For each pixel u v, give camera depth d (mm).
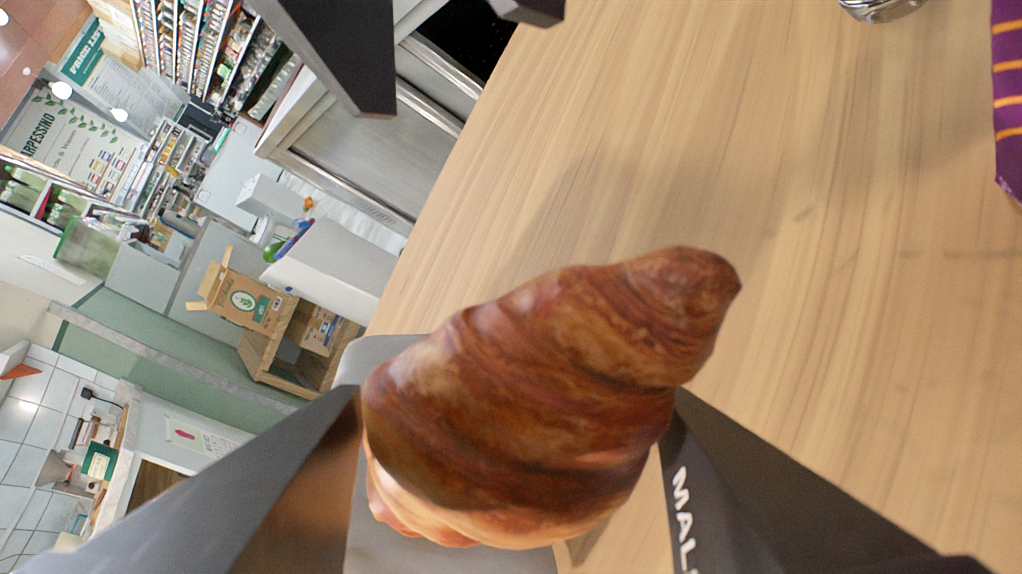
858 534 60
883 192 155
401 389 106
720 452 89
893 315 138
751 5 244
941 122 144
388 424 102
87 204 2878
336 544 99
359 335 2462
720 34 254
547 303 94
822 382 149
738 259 194
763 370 168
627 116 286
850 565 54
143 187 7470
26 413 1363
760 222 193
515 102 399
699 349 89
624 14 337
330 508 98
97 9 4749
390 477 116
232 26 4495
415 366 106
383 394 107
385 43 139
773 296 176
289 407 1957
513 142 372
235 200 6598
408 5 886
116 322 1662
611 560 177
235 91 6952
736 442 92
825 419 143
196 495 72
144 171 7311
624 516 183
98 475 1091
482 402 95
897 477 118
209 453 1437
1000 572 94
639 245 238
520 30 463
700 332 88
